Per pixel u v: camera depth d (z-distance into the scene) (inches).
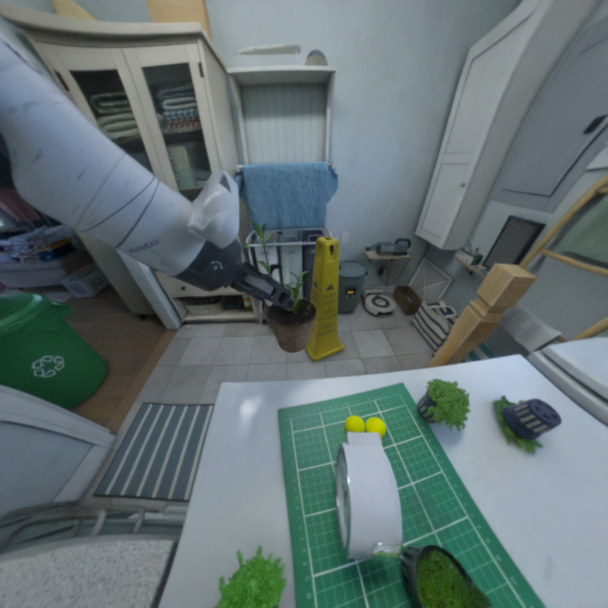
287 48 31.87
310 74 34.56
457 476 7.86
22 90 2.52
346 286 61.29
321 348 54.05
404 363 52.97
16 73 2.52
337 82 39.14
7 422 20.88
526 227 33.61
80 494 26.96
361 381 12.82
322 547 6.20
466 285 52.39
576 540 6.10
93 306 77.46
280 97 40.28
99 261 52.11
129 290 59.94
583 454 8.03
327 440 9.77
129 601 5.23
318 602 5.11
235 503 7.48
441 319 52.83
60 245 83.72
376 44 34.76
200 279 6.79
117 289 59.31
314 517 7.05
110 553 5.91
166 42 24.66
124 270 54.92
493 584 5.33
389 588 5.29
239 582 4.62
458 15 32.35
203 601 5.18
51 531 12.30
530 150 31.72
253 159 48.56
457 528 6.34
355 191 55.79
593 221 23.59
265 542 6.38
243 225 52.80
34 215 129.54
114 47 24.59
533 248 33.74
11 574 5.80
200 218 5.29
